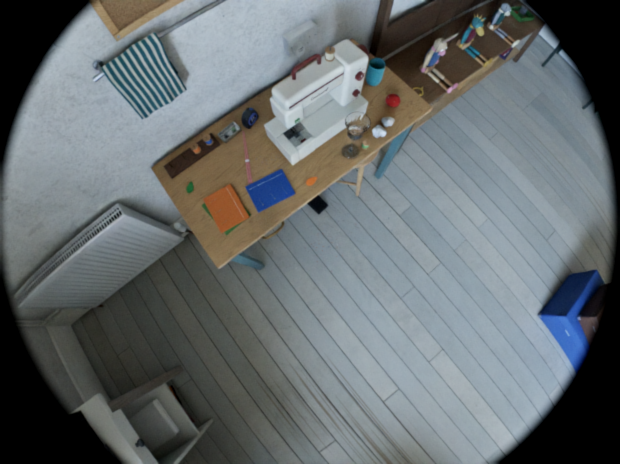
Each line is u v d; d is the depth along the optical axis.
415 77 1.449
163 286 1.690
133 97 0.746
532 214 1.739
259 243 1.744
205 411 1.494
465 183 1.809
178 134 1.069
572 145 1.870
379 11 1.156
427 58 1.341
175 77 0.787
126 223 1.134
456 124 1.928
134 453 0.807
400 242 1.720
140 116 0.820
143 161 1.055
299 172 1.049
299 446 1.434
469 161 1.850
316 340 1.587
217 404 1.504
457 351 1.541
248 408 1.496
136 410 1.304
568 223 1.713
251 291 1.669
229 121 1.117
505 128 1.914
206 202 1.020
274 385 1.527
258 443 1.442
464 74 1.451
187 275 1.704
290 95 0.800
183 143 1.129
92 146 0.837
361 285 1.660
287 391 1.517
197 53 0.832
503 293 1.616
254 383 1.532
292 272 1.692
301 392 1.514
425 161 1.858
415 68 1.466
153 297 1.674
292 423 1.469
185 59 0.822
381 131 1.051
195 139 1.101
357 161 1.054
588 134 1.896
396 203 1.786
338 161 1.056
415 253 1.699
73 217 1.012
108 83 0.712
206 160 1.074
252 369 1.553
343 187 1.826
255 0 0.799
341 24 1.137
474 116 1.944
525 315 1.574
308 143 0.986
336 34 1.174
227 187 1.033
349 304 1.633
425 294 1.634
